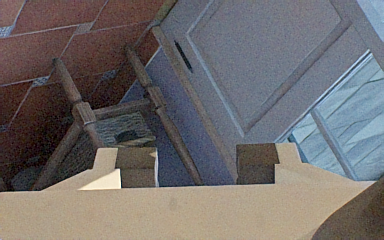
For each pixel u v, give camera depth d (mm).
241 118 3079
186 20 3181
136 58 3320
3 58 3006
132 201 175
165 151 3405
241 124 3085
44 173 3407
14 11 2776
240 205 172
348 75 2655
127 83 3501
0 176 3778
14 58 3041
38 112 3513
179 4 3193
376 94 5589
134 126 3244
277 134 2932
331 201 172
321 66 2715
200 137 3216
